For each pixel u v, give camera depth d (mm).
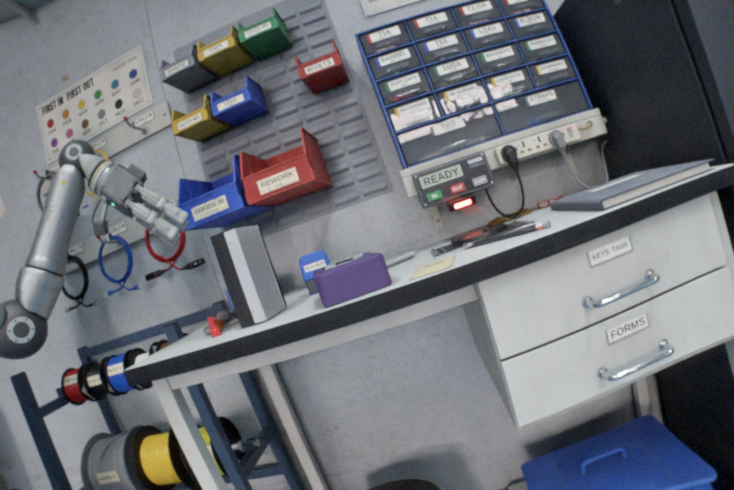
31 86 1264
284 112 1186
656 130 781
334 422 1231
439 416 1206
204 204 969
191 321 1191
